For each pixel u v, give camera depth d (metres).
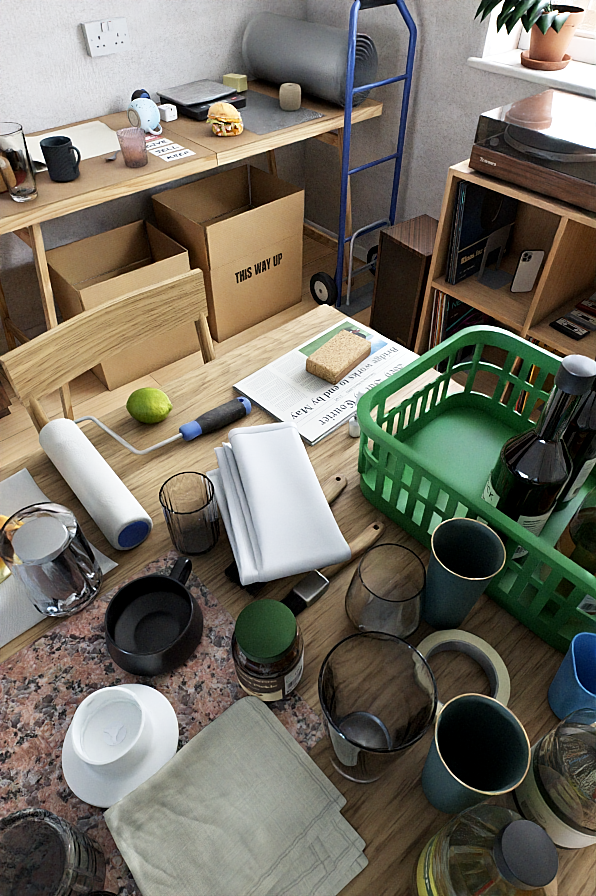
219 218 2.349
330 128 1.963
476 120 1.972
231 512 0.707
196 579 0.705
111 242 2.074
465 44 1.874
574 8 1.723
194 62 2.092
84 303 1.804
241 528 0.689
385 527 0.761
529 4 1.564
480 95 1.919
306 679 0.622
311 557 0.655
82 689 0.613
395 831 0.526
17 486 0.807
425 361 0.771
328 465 0.837
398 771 0.560
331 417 0.894
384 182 2.405
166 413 0.877
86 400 2.050
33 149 1.711
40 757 0.567
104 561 0.723
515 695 0.611
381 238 2.074
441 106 2.044
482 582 0.562
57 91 1.848
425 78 2.038
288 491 0.722
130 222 2.275
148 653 0.585
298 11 2.255
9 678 0.621
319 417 0.894
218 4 2.035
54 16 1.731
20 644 0.649
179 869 0.502
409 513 0.723
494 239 1.813
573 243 1.571
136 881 0.493
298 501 0.710
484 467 0.827
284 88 1.929
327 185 2.665
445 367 2.123
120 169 1.629
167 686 0.615
